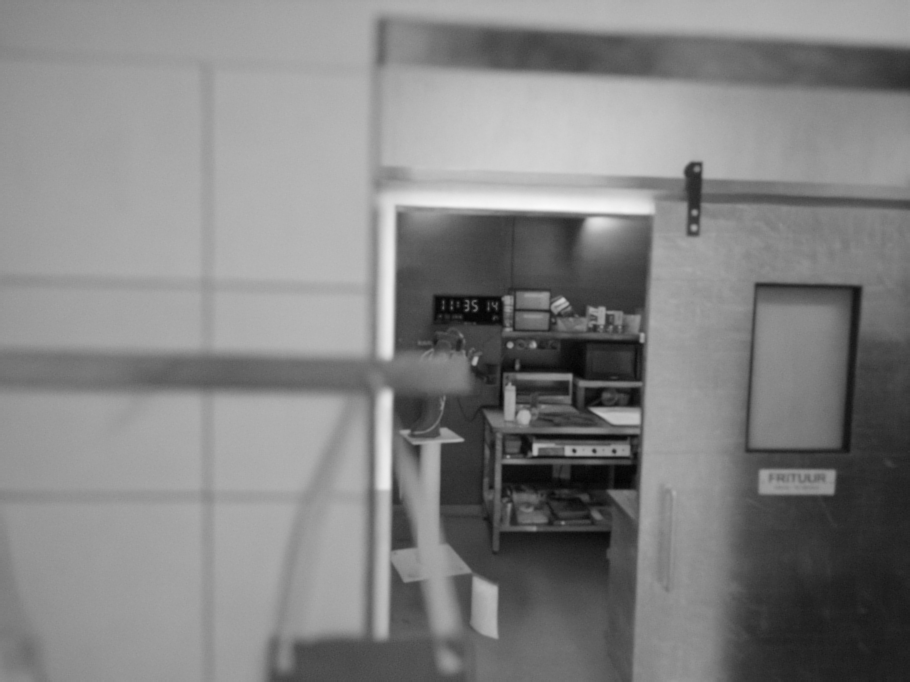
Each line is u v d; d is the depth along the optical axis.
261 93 0.571
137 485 0.588
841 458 1.936
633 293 5.628
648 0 0.589
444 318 4.881
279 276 0.583
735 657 1.957
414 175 1.798
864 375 1.922
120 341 0.577
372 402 0.596
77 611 0.592
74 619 0.592
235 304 0.582
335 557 0.606
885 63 0.646
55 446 0.580
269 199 0.578
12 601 0.587
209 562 0.597
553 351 5.614
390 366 0.590
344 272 0.587
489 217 4.893
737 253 1.867
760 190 1.872
